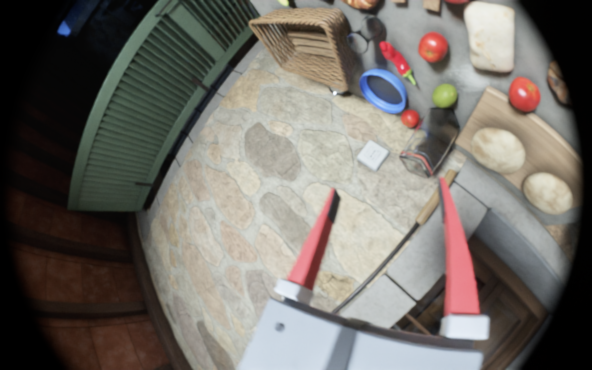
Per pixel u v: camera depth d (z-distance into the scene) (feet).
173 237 3.625
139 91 2.712
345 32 1.264
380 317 1.603
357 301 1.764
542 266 0.793
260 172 2.803
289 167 2.568
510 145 0.739
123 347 2.259
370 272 1.783
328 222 0.537
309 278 0.437
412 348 0.183
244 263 2.594
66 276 2.178
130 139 3.130
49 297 1.466
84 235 3.385
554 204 0.529
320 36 1.527
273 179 2.682
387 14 0.896
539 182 0.633
